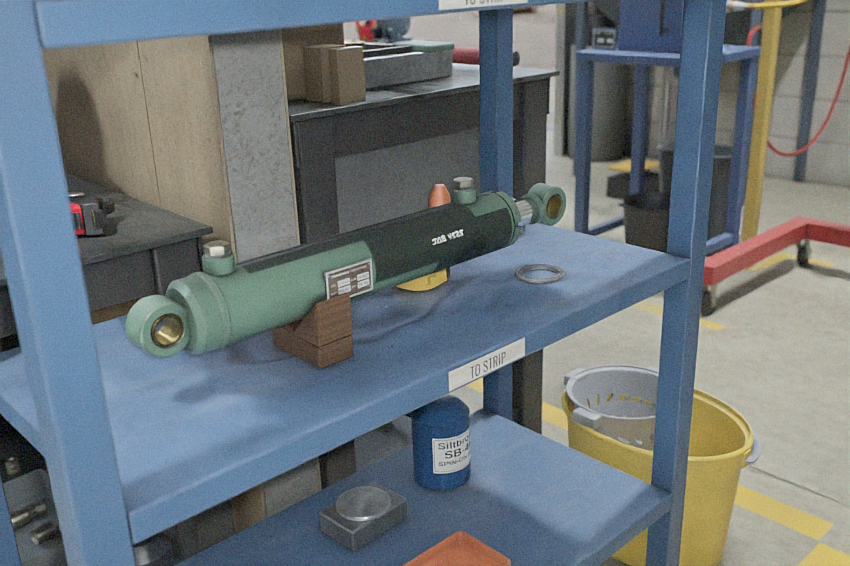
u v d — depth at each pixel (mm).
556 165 4775
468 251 1030
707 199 1183
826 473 1888
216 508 1298
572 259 1203
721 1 1089
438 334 976
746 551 1651
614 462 1559
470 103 1484
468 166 1611
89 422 632
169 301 798
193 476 719
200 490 714
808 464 1923
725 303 2820
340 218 1430
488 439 1491
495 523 1268
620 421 1578
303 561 1202
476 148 1614
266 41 1134
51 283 588
